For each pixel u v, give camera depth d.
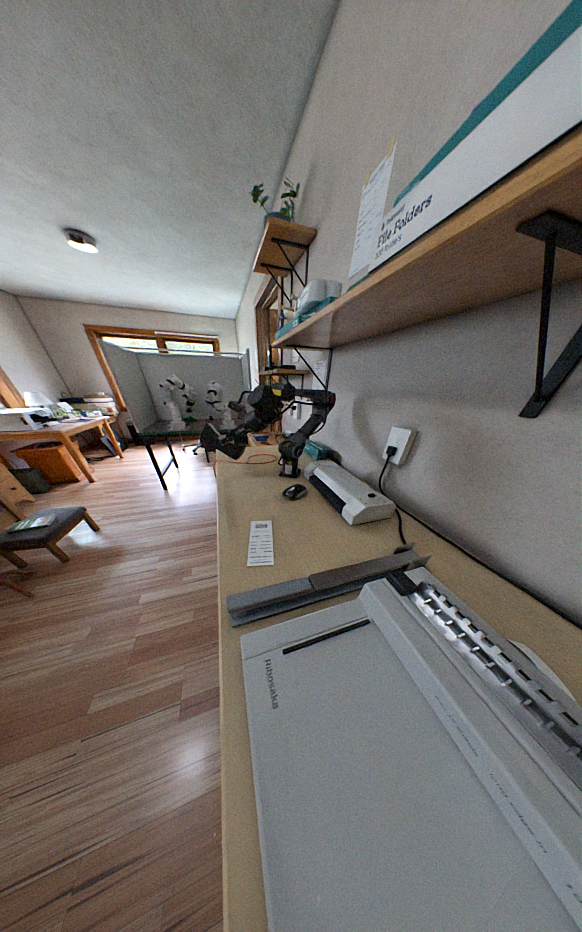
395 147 0.494
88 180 1.112
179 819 0.585
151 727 0.739
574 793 0.140
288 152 0.955
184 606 1.139
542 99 0.154
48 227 1.466
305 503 0.639
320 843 0.144
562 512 0.334
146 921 0.474
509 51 0.311
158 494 2.254
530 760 0.152
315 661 0.239
